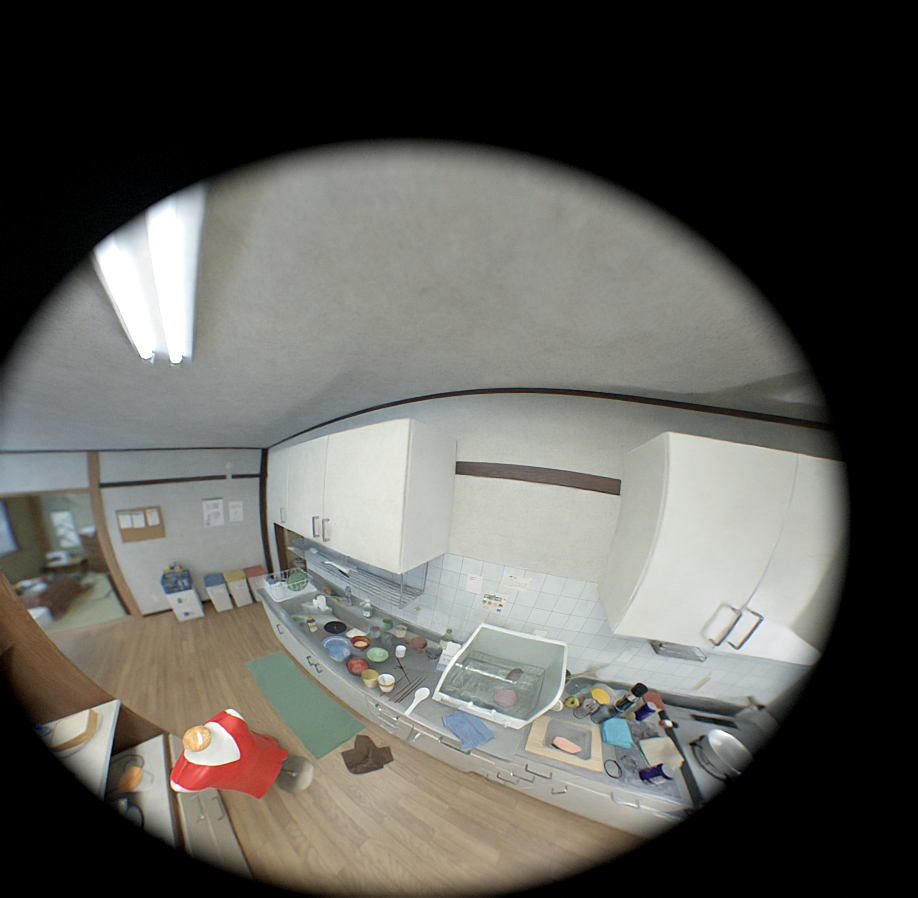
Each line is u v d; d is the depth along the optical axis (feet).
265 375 1.807
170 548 4.727
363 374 2.253
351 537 2.794
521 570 2.642
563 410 1.915
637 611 0.906
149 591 3.773
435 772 1.472
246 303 0.540
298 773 1.132
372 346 1.527
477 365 1.797
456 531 3.206
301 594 5.014
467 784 1.140
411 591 3.863
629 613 0.955
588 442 1.826
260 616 6.512
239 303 0.516
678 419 0.886
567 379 1.507
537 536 2.484
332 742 2.048
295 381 2.204
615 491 1.692
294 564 9.678
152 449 3.460
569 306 0.509
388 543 2.419
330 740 2.096
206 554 6.194
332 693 3.665
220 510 6.602
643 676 1.161
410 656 3.187
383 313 0.962
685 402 0.730
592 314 0.489
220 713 0.843
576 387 1.599
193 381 1.308
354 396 3.117
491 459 2.716
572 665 2.030
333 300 0.740
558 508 2.262
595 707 1.110
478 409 2.651
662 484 0.794
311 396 2.911
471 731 1.374
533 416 2.204
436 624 3.627
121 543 2.928
